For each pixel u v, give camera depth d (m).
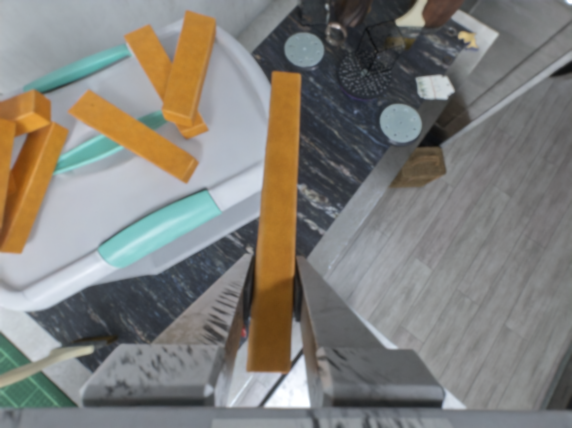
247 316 0.088
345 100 0.639
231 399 0.496
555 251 1.598
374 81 0.632
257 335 0.088
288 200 0.108
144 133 0.262
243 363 0.510
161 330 0.516
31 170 0.248
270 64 0.653
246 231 0.563
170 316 0.522
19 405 0.481
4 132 0.217
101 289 0.528
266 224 0.103
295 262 0.110
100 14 0.397
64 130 0.271
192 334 0.058
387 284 1.521
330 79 0.650
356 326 0.064
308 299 0.077
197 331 0.059
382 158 0.611
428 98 0.649
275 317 0.091
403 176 1.434
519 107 1.801
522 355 1.466
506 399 1.417
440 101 0.648
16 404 0.481
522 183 1.684
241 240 0.559
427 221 1.609
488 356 1.459
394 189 1.646
